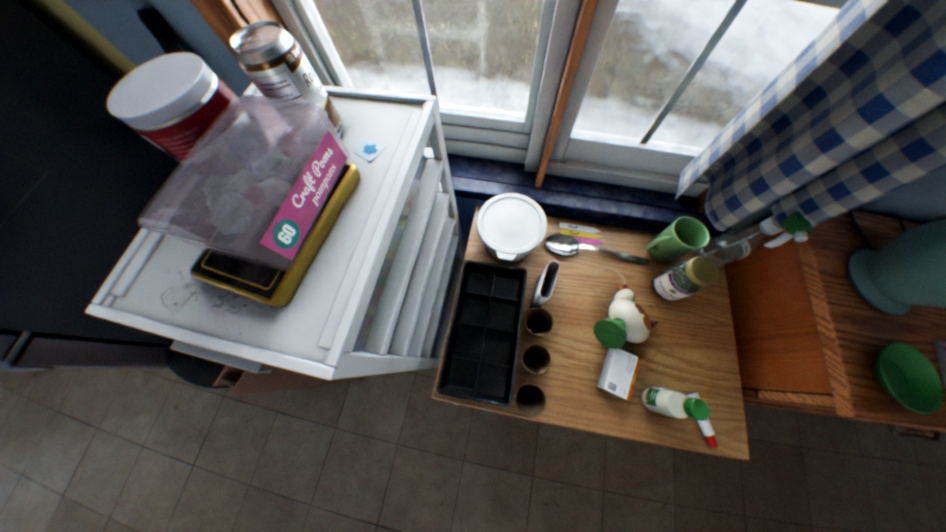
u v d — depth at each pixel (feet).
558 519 3.189
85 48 1.598
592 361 1.770
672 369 1.736
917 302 1.178
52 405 3.751
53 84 1.422
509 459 3.453
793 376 1.493
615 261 2.043
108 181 1.757
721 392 1.672
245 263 0.845
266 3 1.370
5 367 3.484
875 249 1.472
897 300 1.255
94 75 1.584
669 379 1.713
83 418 3.683
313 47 1.640
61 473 3.396
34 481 3.348
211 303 0.869
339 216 0.990
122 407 3.746
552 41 1.289
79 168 1.604
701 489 3.250
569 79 1.303
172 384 3.872
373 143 1.124
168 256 0.942
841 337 1.287
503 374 1.748
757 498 3.180
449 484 3.360
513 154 2.165
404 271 1.230
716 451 1.547
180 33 1.417
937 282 1.057
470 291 1.804
